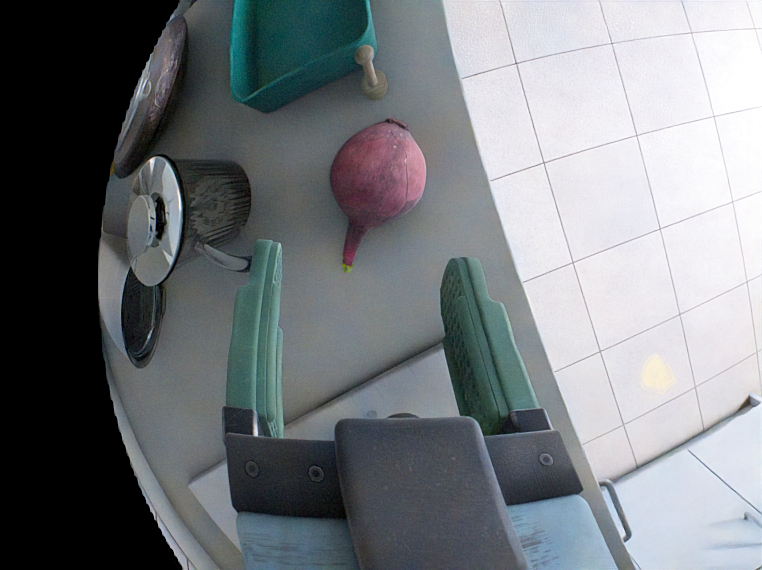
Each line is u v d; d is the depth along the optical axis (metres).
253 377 0.089
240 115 0.247
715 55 1.414
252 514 0.059
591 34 1.232
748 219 1.607
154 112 0.133
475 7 1.073
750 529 1.153
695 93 1.415
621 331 1.486
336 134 0.295
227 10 0.198
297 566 0.058
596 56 1.255
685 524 1.249
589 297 1.415
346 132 0.298
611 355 1.490
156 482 0.205
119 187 0.156
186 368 0.254
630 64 1.303
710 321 1.629
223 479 0.269
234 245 0.269
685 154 1.447
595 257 1.395
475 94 1.142
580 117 1.280
